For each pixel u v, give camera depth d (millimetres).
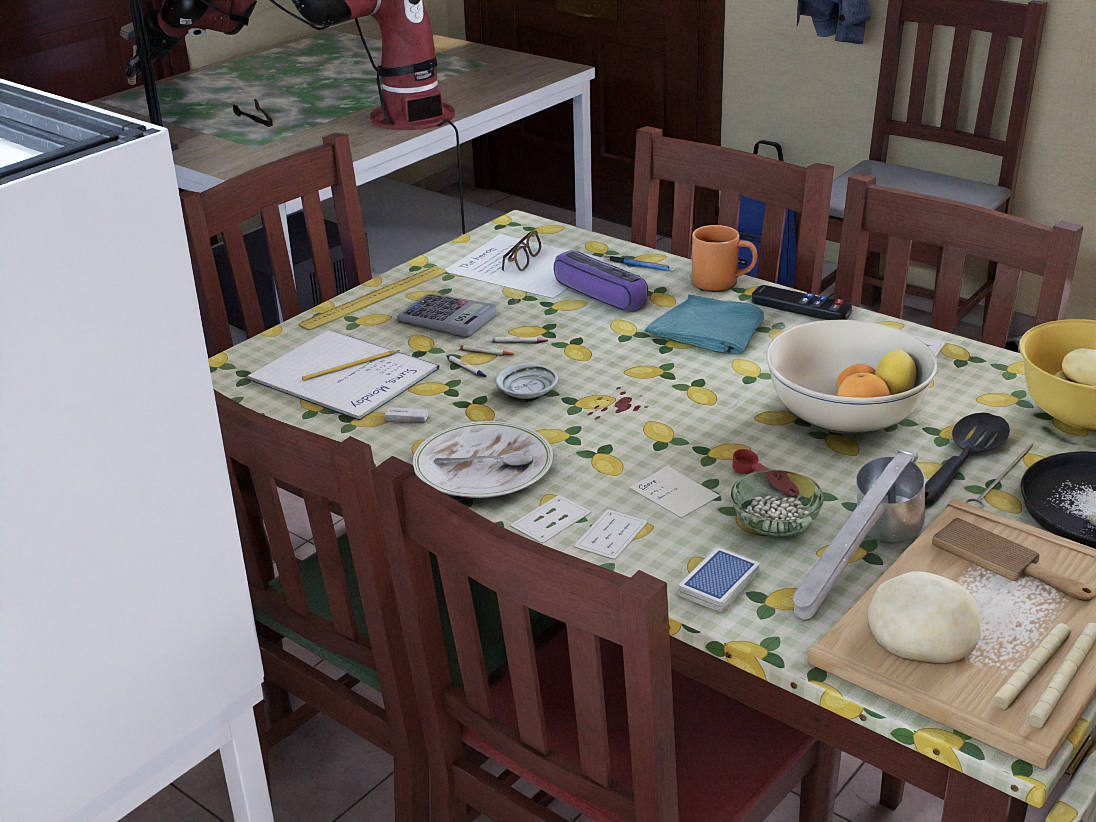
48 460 1237
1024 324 3811
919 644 1508
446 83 3627
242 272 2572
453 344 2267
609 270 2366
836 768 1980
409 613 1738
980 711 1457
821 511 1818
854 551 1675
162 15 3354
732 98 4134
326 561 1840
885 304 2450
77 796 1386
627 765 1822
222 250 3481
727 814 1751
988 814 1482
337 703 2034
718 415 2042
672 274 2476
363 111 3445
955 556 1694
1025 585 1640
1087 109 3465
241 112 3422
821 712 1618
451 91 3565
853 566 1713
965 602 1523
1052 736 1421
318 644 1958
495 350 2227
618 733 1874
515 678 1656
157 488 1347
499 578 1548
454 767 1891
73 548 1289
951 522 1737
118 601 1351
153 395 1308
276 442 1747
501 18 4593
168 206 1256
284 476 1770
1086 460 1889
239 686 1526
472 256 2571
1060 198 3607
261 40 4144
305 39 4052
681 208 2668
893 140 3849
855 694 1512
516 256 2483
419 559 1695
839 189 3579
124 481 1312
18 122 1334
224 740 1557
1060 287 2210
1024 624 1577
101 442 1277
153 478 1339
